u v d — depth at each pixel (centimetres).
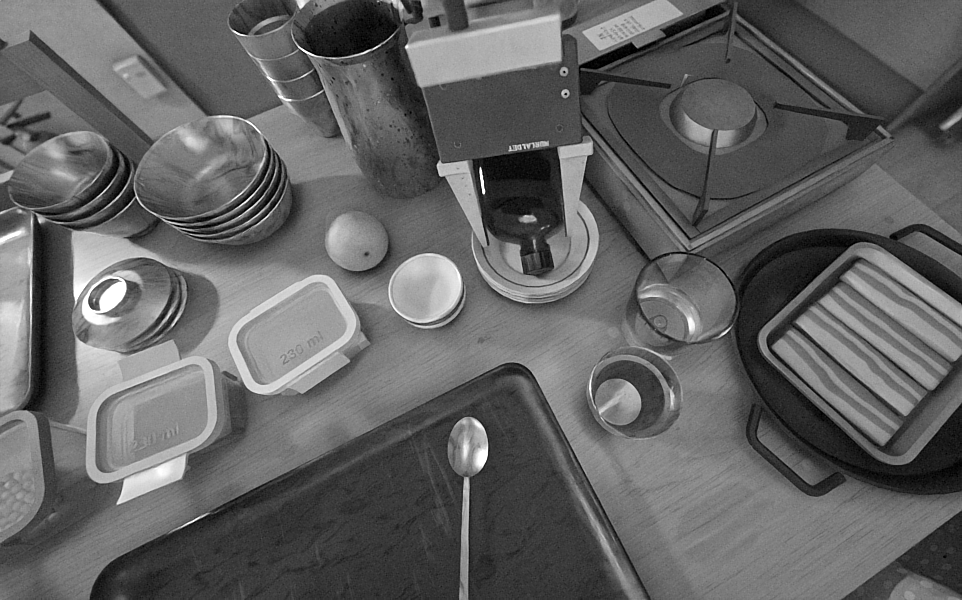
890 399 36.4
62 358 45.4
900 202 47.0
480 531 35.6
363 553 35.4
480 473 37.4
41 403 43.4
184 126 44.8
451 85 30.4
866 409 36.2
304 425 40.8
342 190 52.6
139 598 35.1
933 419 34.9
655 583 33.9
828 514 35.1
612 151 43.8
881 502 35.2
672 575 34.0
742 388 39.7
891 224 45.9
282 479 36.8
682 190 40.8
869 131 40.7
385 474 37.9
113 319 42.8
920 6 114.9
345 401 41.5
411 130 42.8
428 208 50.6
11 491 38.8
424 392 41.4
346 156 54.9
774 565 33.9
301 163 54.8
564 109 30.9
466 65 24.2
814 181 40.2
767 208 39.3
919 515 34.7
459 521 36.0
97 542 37.7
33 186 44.9
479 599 33.6
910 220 46.0
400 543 35.6
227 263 49.1
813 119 43.5
